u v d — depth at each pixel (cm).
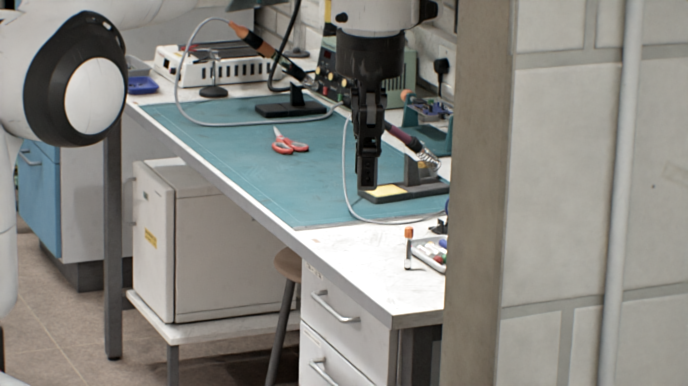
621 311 172.6
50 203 555.0
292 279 408.4
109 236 500.1
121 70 168.4
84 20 167.9
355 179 396.9
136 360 513.0
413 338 328.5
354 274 341.9
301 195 385.4
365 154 205.0
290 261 415.3
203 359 514.9
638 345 174.5
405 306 327.0
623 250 167.7
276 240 486.4
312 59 501.3
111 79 167.0
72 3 170.3
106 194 497.1
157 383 498.3
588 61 163.2
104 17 169.6
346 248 355.5
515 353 169.5
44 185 559.6
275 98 459.8
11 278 171.9
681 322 175.7
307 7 527.5
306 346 368.7
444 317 177.4
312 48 526.6
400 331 332.0
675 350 176.4
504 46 161.1
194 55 473.8
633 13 160.8
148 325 537.9
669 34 165.2
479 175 167.9
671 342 175.9
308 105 447.7
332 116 445.0
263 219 375.8
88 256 557.8
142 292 497.1
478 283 170.2
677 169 170.0
